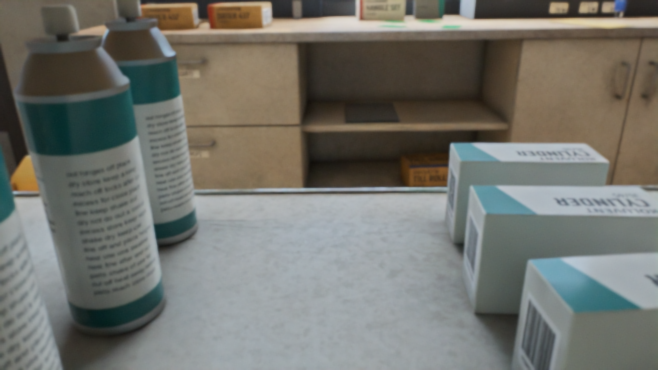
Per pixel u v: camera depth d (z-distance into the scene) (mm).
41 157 231
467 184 335
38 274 325
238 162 1629
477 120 1642
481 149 350
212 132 1592
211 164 1633
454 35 1456
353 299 295
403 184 1790
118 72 242
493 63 1751
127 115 243
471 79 1895
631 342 189
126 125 243
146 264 269
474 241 280
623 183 1641
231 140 1601
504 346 256
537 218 256
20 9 1830
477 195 279
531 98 1538
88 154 231
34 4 1823
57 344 263
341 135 1985
